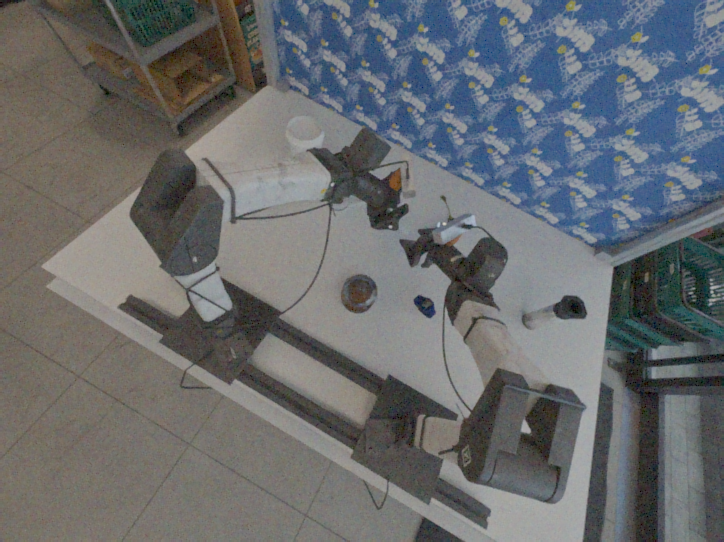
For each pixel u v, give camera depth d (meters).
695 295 1.402
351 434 0.628
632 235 0.921
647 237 0.888
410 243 0.608
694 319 1.183
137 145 1.794
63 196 1.580
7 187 1.548
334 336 0.747
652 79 0.617
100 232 0.755
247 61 1.926
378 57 0.852
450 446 0.393
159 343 0.675
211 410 1.290
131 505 1.119
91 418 1.207
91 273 0.710
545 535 0.645
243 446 1.256
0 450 1.120
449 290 0.524
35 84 1.853
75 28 1.430
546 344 0.841
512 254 0.956
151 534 1.095
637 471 1.492
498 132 0.861
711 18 0.518
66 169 1.648
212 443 1.242
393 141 1.072
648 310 1.276
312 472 1.259
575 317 0.699
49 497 1.089
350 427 0.633
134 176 1.703
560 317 0.730
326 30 0.861
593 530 1.341
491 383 0.306
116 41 1.444
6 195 1.529
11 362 1.239
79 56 2.012
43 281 1.390
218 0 1.668
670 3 0.527
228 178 0.331
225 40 1.774
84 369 1.273
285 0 0.848
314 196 0.448
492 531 0.632
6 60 1.892
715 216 0.741
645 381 1.590
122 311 0.687
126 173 1.702
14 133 1.686
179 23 1.576
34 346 1.276
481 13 0.663
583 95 0.694
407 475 0.608
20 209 1.512
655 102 0.643
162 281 0.731
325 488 1.244
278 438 1.289
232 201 0.329
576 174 0.852
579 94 0.696
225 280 0.713
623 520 1.387
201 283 0.431
